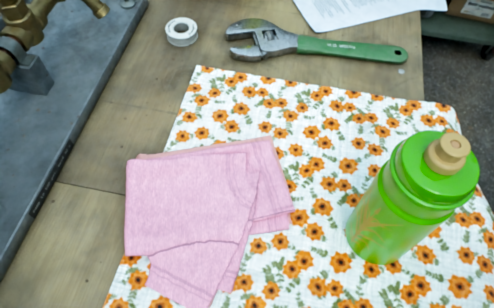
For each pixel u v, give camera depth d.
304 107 0.572
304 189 0.500
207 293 0.422
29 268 0.441
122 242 0.460
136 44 0.636
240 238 0.451
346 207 0.489
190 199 0.471
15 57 0.513
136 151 0.527
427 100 1.711
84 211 0.479
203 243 0.447
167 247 0.441
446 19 1.767
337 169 0.517
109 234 0.465
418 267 0.450
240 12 0.685
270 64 0.620
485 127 1.640
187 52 0.629
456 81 1.775
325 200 0.490
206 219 0.457
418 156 0.316
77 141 0.533
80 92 0.574
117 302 0.423
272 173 0.502
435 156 0.303
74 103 0.563
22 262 0.444
